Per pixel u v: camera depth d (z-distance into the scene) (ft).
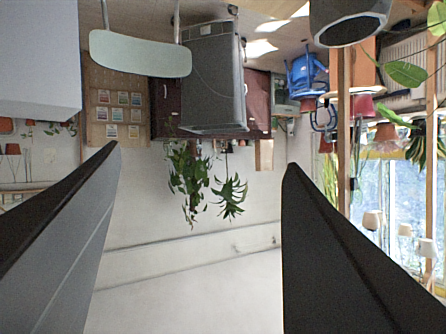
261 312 6.320
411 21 6.198
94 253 0.260
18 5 3.251
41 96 3.443
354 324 0.176
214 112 5.455
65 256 0.201
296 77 8.317
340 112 4.123
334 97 6.722
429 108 5.514
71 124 7.480
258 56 8.087
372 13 1.130
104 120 7.636
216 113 5.443
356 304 0.176
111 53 2.643
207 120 5.507
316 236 0.233
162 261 8.519
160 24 6.055
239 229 9.969
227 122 5.325
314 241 0.236
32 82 3.368
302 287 0.251
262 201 10.900
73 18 3.726
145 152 8.514
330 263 0.209
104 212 0.271
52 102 3.539
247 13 5.687
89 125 7.402
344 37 1.453
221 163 9.903
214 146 8.452
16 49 3.240
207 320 6.057
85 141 7.664
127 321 6.093
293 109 10.081
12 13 3.207
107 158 0.257
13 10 3.214
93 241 0.253
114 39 2.652
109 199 0.280
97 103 7.539
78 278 0.231
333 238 0.208
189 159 8.047
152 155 8.627
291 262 0.280
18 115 4.217
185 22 5.994
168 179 8.912
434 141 5.483
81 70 7.569
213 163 9.737
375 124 7.397
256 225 10.502
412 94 6.173
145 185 8.540
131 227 8.358
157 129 7.464
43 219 0.173
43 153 7.174
